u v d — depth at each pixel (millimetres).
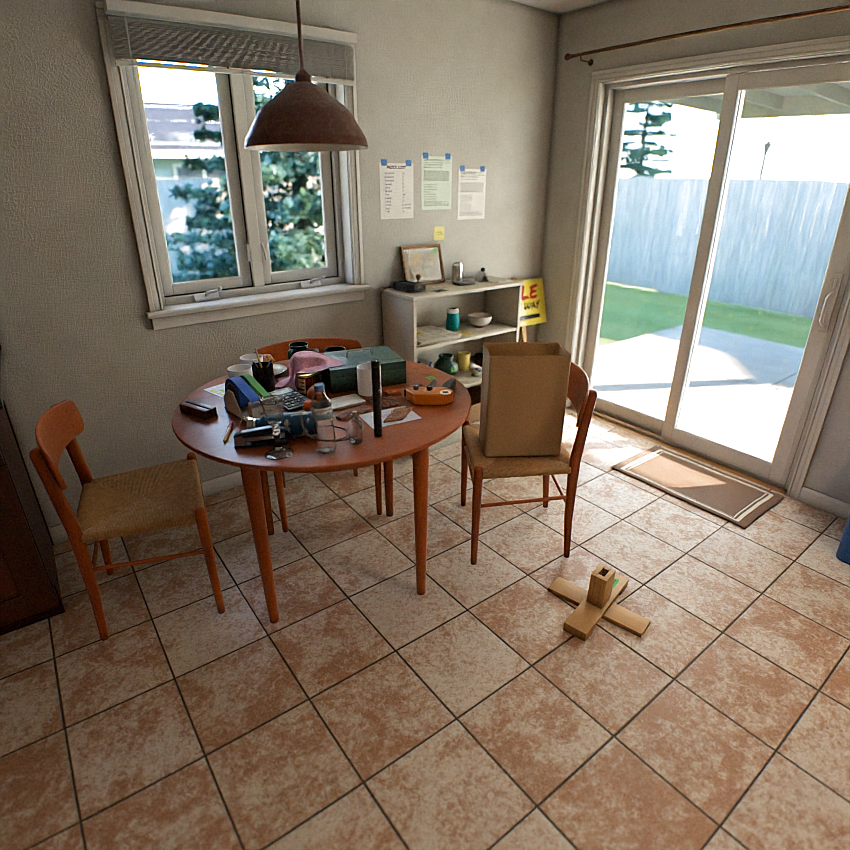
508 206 3323
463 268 3275
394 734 1545
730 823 1295
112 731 1535
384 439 1644
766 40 2284
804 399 2602
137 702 1629
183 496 1914
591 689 1682
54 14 1767
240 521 2543
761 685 1676
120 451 2421
